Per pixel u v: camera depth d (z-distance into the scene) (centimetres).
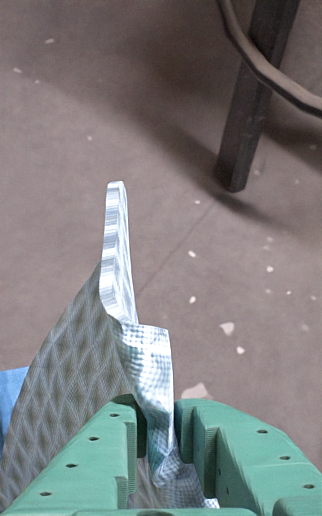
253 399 139.5
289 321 144.8
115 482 18.2
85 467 18.6
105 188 153.4
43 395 28.1
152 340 20.7
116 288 21.6
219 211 152.3
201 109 160.3
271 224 151.7
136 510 15.1
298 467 18.8
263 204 153.1
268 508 17.5
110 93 161.1
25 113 158.8
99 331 25.6
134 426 20.3
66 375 26.8
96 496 17.7
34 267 147.2
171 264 148.2
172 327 143.8
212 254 149.1
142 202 152.6
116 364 24.2
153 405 20.7
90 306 26.7
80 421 25.9
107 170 154.8
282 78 129.4
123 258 23.0
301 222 152.0
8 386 40.7
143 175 154.6
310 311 145.6
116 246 22.4
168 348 21.2
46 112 159.1
